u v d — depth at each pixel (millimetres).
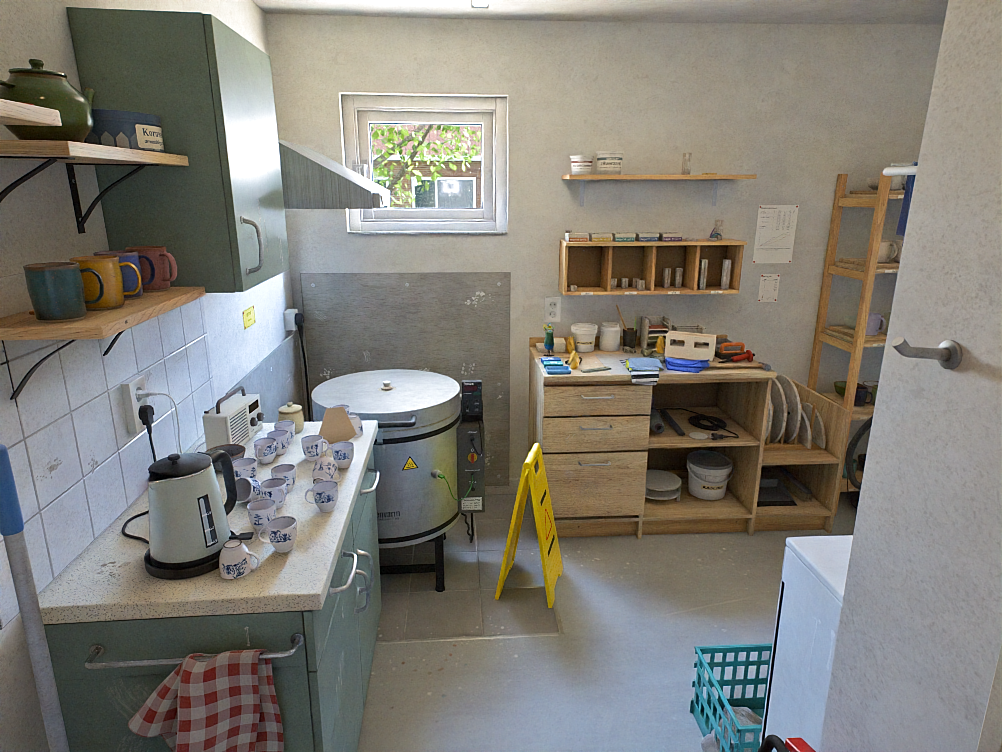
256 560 1399
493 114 3194
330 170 2253
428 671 2335
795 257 3438
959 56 692
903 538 786
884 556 821
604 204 3290
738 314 3502
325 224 3218
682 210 3327
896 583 801
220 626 1289
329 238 3238
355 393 2702
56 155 1049
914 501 766
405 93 3081
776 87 3197
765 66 3166
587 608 2684
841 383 3594
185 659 1241
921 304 748
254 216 1719
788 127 3253
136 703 1323
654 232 3347
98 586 1312
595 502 3115
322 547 1449
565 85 3123
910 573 776
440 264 3313
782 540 3211
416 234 3263
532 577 2894
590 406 2977
